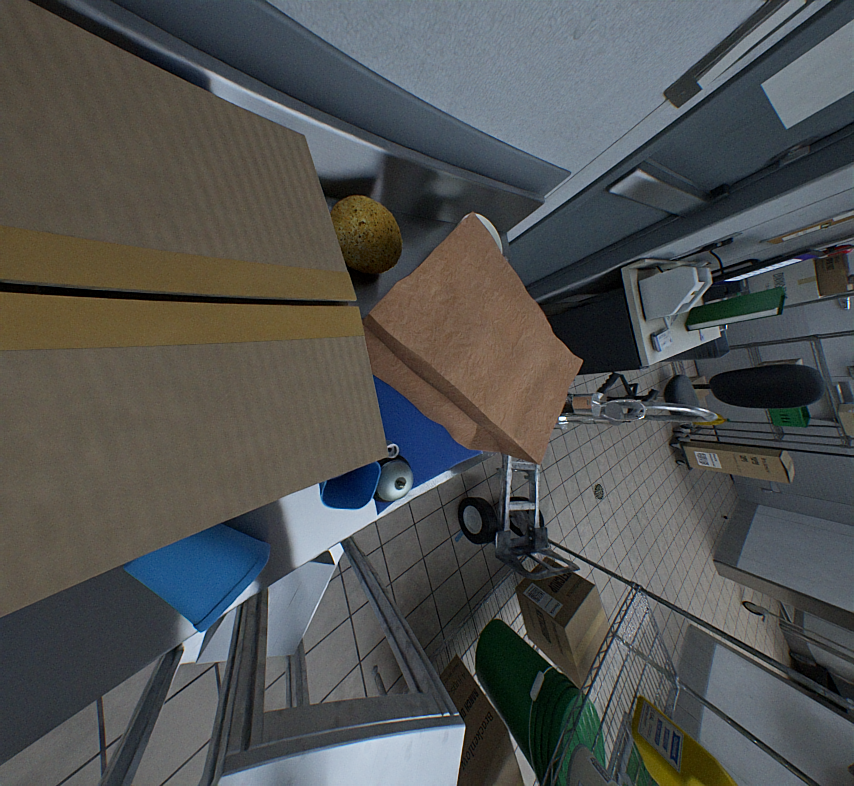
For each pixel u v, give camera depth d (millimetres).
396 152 376
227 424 142
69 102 134
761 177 1029
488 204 532
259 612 538
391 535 1330
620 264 1422
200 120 158
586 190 630
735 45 421
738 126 756
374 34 295
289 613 868
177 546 254
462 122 394
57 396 116
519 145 462
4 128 122
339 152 355
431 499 1480
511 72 358
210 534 271
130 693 882
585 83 401
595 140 503
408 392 422
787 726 2354
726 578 3662
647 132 527
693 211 1060
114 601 270
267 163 171
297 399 161
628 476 2802
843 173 1036
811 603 3106
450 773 475
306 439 164
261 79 304
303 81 311
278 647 850
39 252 117
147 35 251
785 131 849
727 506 4181
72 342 117
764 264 1439
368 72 316
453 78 345
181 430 133
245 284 149
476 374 331
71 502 118
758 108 718
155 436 129
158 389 129
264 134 175
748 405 2397
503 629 1339
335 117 332
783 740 2300
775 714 2403
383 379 419
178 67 265
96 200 128
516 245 815
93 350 120
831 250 2862
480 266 356
